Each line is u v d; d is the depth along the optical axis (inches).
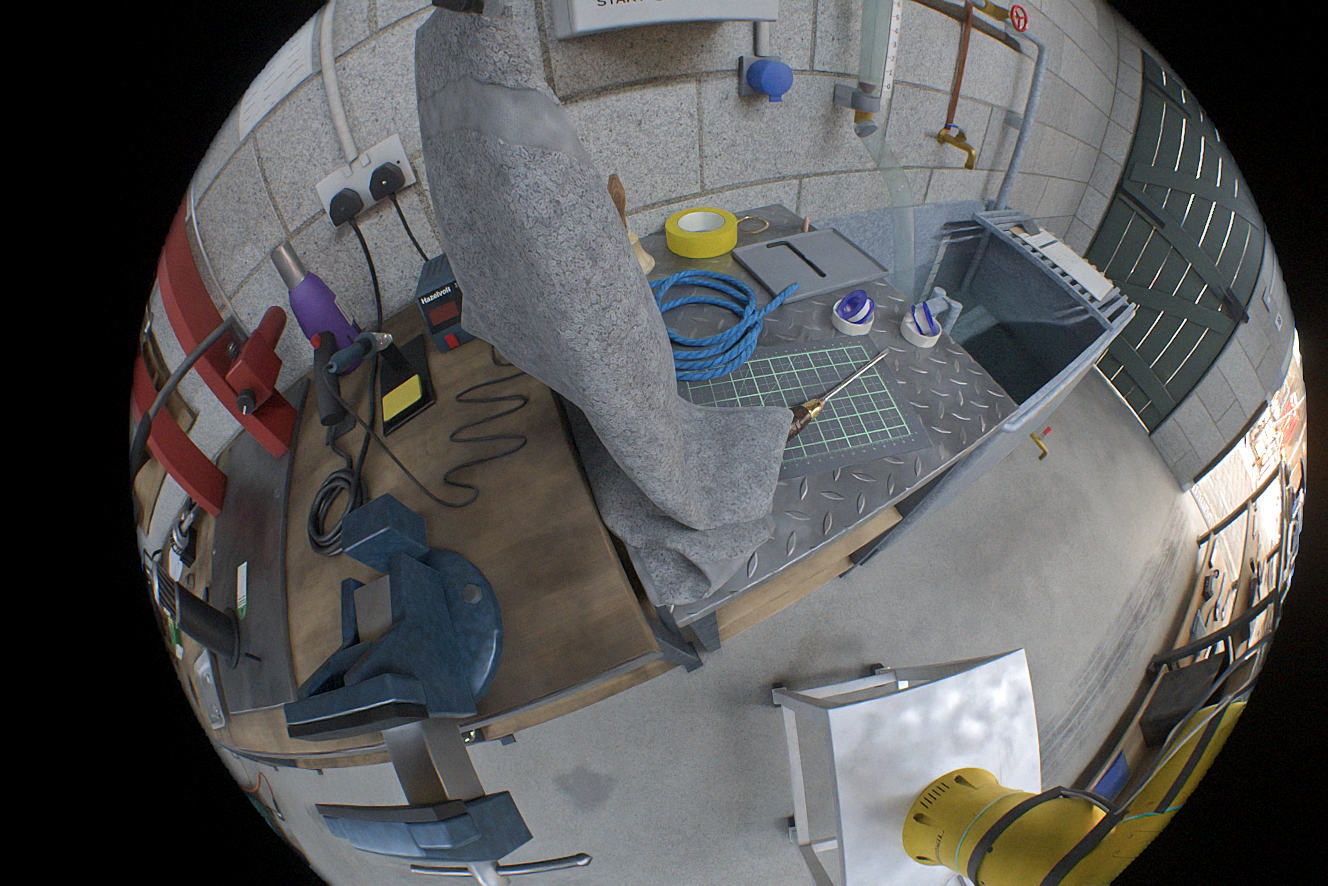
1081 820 4.52
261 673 7.31
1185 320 37.88
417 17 7.13
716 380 18.18
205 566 9.46
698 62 17.22
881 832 12.55
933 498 28.38
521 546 12.16
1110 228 47.14
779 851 28.05
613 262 7.19
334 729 4.10
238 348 9.12
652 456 10.32
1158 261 39.26
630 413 9.32
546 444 14.30
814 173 27.86
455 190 6.52
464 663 9.30
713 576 12.48
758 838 29.16
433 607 9.30
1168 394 47.19
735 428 15.27
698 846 28.70
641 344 8.63
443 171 6.22
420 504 12.92
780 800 31.72
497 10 2.94
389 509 9.58
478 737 29.00
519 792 31.03
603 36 13.73
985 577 44.05
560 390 13.45
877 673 36.34
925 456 15.97
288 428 14.08
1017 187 39.48
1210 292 28.64
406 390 15.23
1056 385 21.03
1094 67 20.35
